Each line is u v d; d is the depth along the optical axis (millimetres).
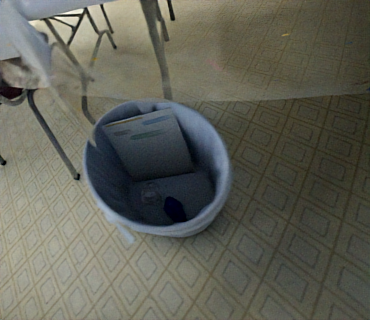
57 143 622
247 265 330
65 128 879
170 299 347
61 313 406
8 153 939
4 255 575
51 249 530
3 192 773
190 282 353
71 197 624
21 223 635
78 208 586
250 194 410
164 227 259
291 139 441
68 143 805
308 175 377
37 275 493
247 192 416
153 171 524
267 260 320
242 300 298
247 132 508
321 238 301
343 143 378
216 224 403
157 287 371
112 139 492
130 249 447
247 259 336
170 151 479
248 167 450
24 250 561
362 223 285
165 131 451
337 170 354
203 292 332
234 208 408
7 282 509
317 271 276
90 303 399
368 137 358
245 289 307
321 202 335
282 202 370
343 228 294
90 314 384
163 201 487
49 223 592
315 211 331
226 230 387
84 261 472
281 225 345
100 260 458
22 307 447
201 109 628
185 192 477
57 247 527
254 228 365
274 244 331
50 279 472
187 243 404
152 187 499
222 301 310
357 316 230
